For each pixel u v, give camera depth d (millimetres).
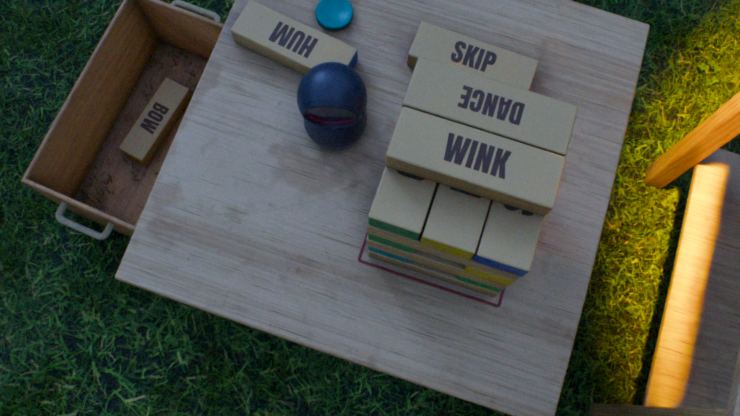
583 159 967
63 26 1479
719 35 1491
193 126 981
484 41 1018
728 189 1226
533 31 1023
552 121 713
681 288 1177
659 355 1145
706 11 1507
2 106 1443
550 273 923
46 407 1272
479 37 1020
